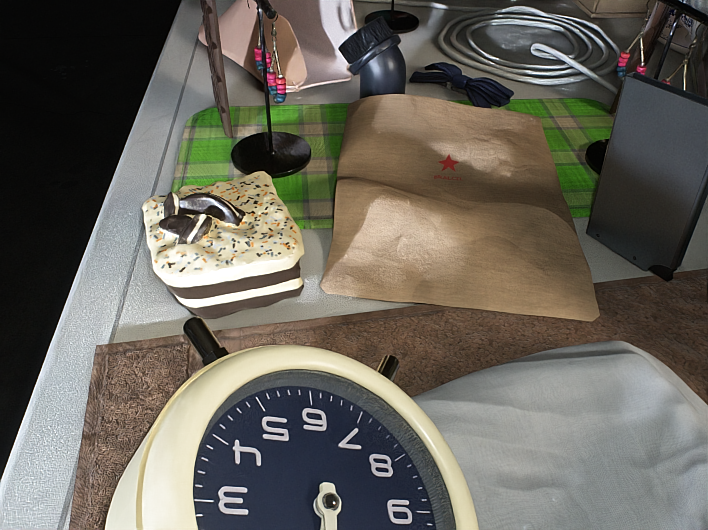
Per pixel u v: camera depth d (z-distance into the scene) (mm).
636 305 339
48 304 1344
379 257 362
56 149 1812
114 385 292
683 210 324
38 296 1361
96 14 2616
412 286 345
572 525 233
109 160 1773
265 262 304
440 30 638
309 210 399
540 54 590
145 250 372
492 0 710
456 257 352
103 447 268
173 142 464
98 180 1697
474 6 693
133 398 287
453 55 581
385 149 439
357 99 520
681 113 306
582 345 283
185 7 673
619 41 629
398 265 357
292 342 314
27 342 1262
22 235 1516
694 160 309
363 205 373
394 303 343
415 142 442
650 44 482
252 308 332
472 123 462
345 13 517
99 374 297
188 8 671
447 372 302
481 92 510
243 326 328
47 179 1697
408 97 471
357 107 473
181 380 295
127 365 302
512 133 455
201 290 307
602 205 371
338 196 377
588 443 250
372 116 457
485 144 441
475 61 582
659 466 233
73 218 1570
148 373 298
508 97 511
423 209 369
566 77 549
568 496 240
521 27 650
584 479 244
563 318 330
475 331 322
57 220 1563
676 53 611
